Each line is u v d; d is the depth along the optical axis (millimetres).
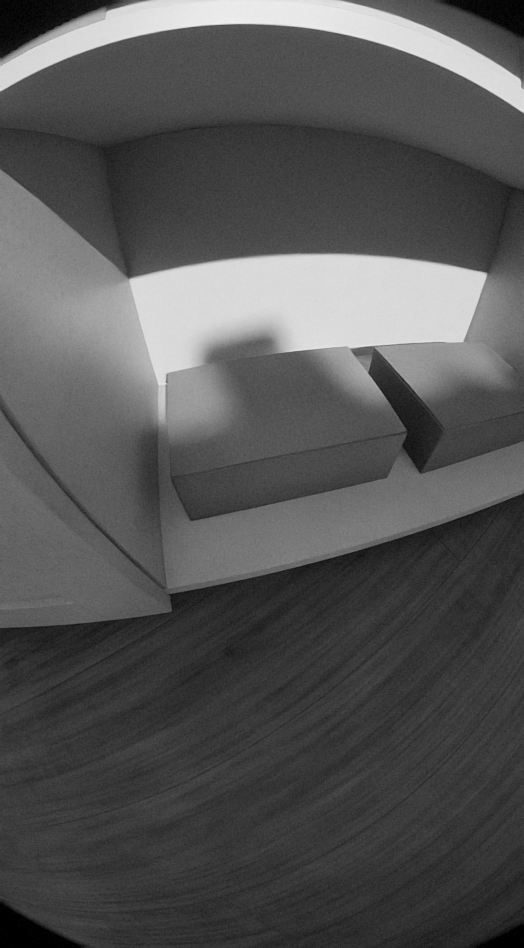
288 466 294
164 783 234
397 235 339
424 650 334
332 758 262
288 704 303
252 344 450
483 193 271
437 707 289
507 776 208
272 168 242
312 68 50
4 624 242
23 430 104
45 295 119
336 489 352
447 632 345
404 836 183
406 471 370
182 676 318
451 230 332
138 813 200
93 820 177
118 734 265
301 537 321
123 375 271
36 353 115
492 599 365
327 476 325
